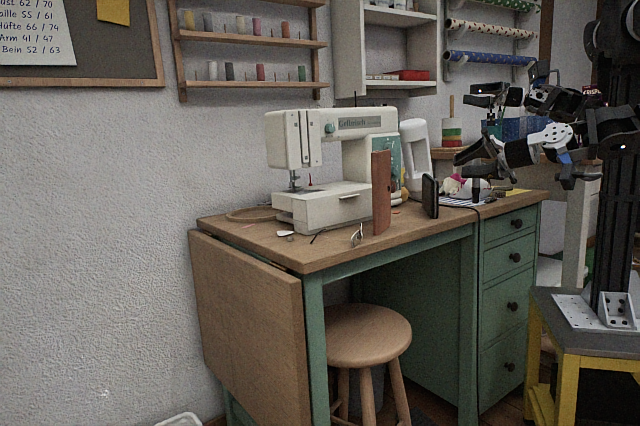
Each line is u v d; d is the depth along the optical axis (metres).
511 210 1.217
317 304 0.817
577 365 0.928
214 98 1.199
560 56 2.367
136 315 1.155
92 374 1.108
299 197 0.949
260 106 1.290
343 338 1.027
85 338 1.085
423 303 1.332
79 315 1.069
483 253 1.158
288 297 0.759
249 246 0.932
